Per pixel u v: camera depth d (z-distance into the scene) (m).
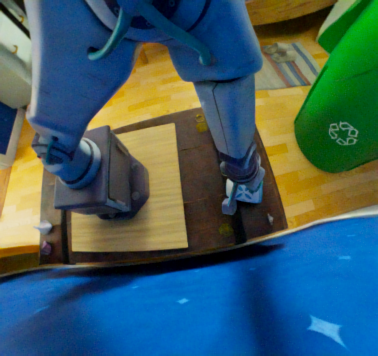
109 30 0.087
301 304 0.141
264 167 0.587
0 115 1.380
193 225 0.559
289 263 0.306
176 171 0.606
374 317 0.114
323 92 0.707
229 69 0.114
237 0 0.075
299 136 1.056
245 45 0.095
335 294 0.142
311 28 1.482
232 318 0.153
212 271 0.441
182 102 1.323
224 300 0.212
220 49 0.100
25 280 0.613
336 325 0.109
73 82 0.126
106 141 0.422
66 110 0.164
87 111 0.167
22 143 1.465
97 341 0.142
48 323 0.198
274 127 1.177
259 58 0.106
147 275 0.535
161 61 1.515
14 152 1.426
